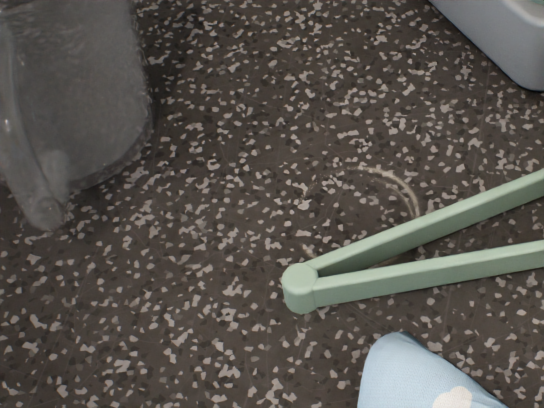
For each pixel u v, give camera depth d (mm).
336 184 371
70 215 363
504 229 358
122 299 340
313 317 336
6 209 365
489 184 371
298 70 409
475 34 406
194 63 412
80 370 324
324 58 413
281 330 333
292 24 426
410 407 295
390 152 381
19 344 330
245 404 316
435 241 355
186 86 403
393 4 434
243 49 417
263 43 419
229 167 377
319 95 400
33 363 325
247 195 368
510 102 397
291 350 328
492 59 404
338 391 319
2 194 369
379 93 400
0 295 342
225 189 370
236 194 369
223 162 378
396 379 300
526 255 339
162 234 357
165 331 333
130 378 322
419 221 345
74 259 351
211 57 414
